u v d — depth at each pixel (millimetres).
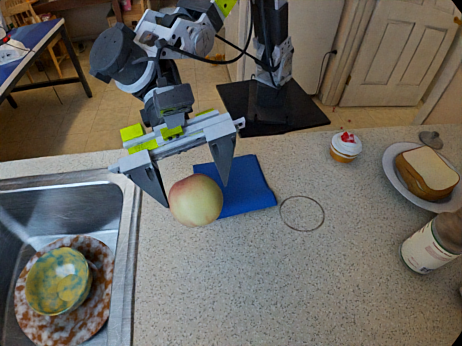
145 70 318
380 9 1502
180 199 311
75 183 489
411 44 1712
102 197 528
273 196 449
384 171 518
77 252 517
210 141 328
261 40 560
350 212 453
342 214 451
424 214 448
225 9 354
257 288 369
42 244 598
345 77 1970
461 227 319
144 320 338
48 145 1851
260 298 360
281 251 406
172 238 420
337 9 1653
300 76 2075
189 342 321
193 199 307
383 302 350
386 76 1944
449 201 447
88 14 2926
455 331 306
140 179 322
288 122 662
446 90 1000
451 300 342
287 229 432
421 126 621
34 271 494
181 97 267
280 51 546
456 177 452
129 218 441
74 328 466
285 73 629
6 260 530
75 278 539
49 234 611
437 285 361
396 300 351
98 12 2932
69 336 451
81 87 2382
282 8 464
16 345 437
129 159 323
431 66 1871
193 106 2161
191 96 270
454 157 549
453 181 446
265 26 429
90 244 582
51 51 2190
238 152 550
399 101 2162
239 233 426
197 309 349
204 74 2511
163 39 296
